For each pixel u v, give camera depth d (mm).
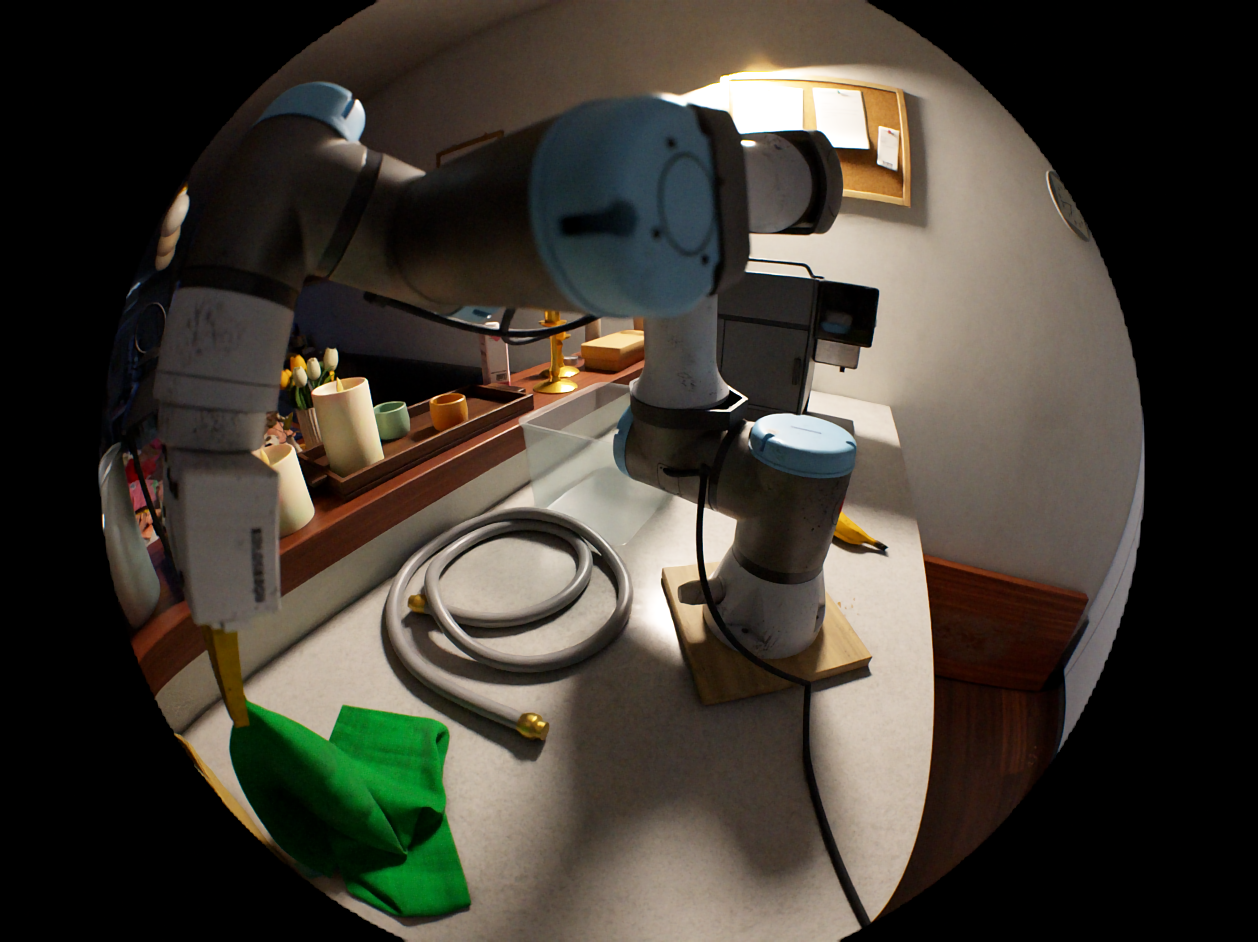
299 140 93
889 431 932
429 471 483
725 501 350
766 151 174
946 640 1163
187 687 215
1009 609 1022
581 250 87
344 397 412
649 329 341
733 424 353
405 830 198
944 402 1028
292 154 94
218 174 1435
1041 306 746
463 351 1903
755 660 306
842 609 430
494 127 1342
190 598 81
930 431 1081
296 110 84
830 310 667
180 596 239
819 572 353
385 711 306
